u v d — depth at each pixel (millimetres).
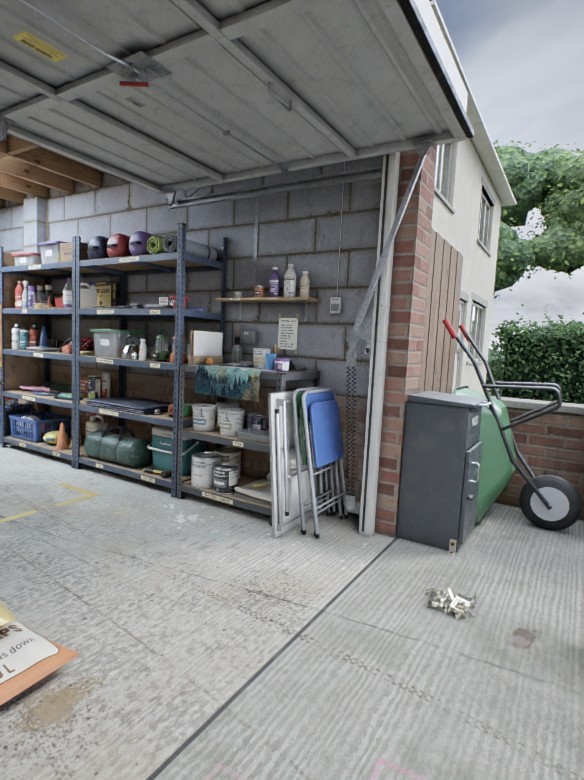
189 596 1941
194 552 2347
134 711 1330
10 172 3798
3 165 3749
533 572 2310
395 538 2644
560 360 3443
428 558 2409
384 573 2224
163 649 1602
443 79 1776
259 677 1490
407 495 2614
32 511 2779
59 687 1406
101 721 1290
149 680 1453
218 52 1731
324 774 1163
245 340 3282
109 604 1855
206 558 2289
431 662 1602
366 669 1551
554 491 2840
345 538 2611
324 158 2606
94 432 3691
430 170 2589
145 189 3762
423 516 2573
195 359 3011
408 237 2512
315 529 2585
